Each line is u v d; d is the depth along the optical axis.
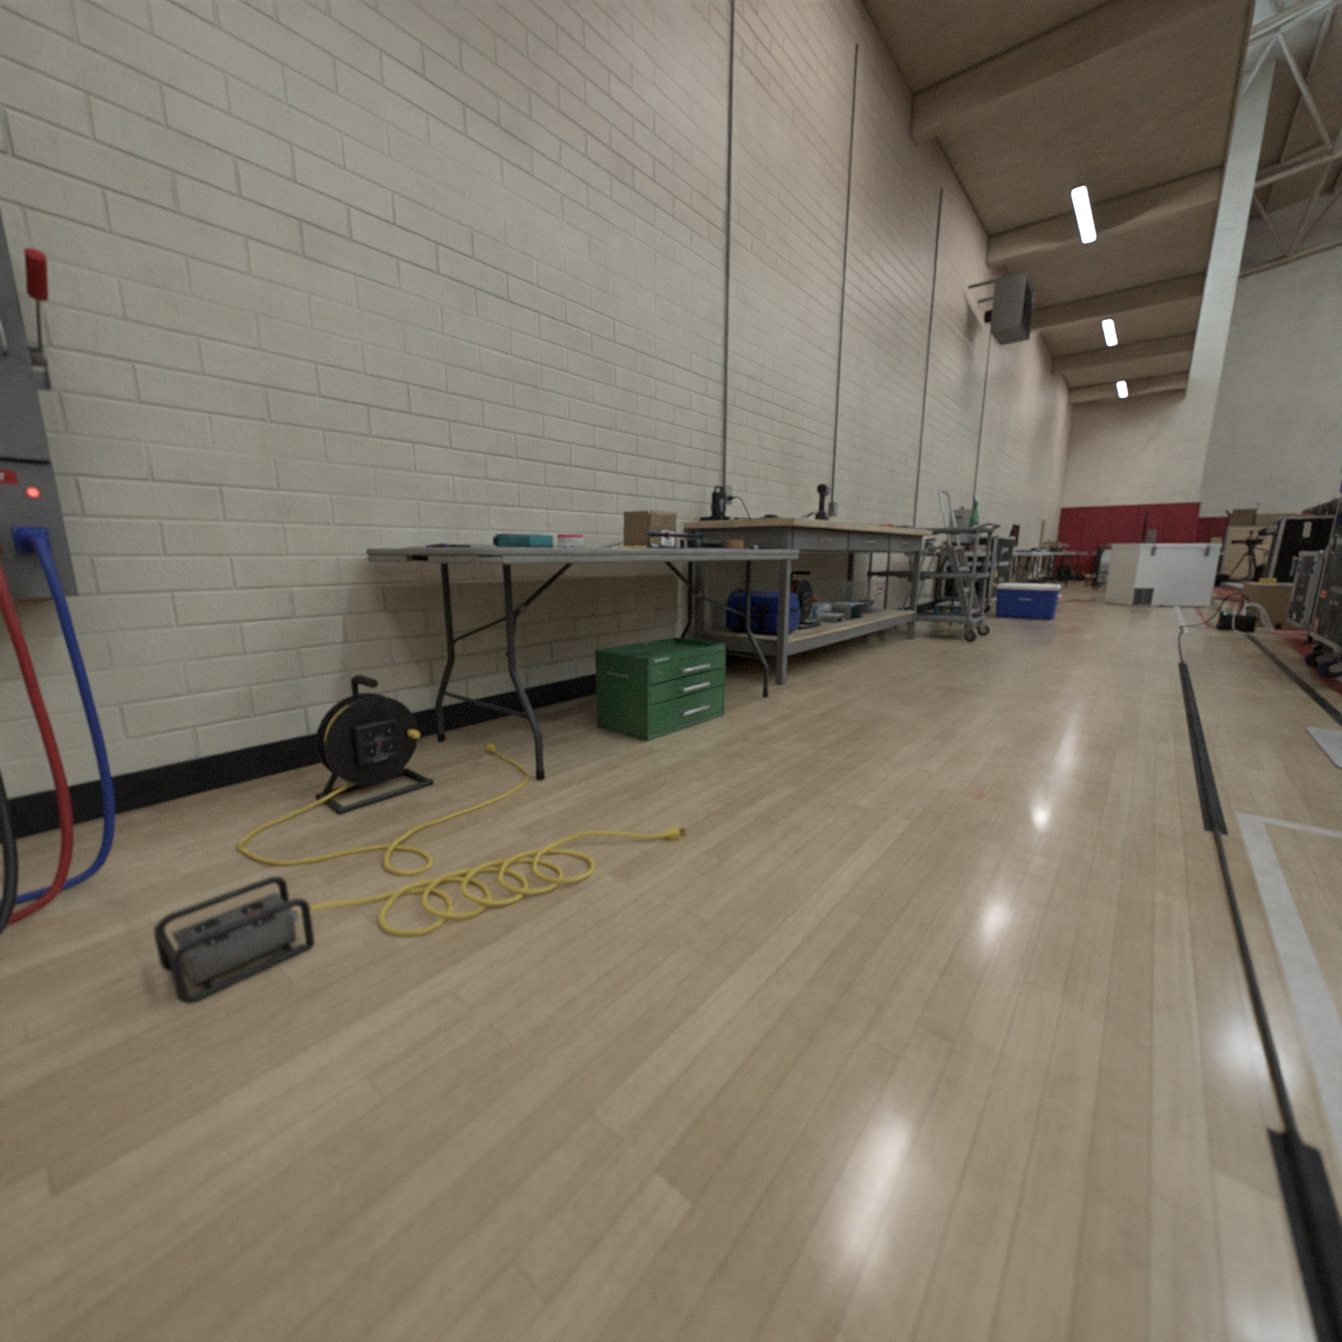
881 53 4.570
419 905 1.214
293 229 1.788
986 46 4.610
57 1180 0.682
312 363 1.872
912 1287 0.583
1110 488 14.990
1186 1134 0.737
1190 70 4.837
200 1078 0.815
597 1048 0.864
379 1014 0.928
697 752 2.145
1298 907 1.210
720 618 3.846
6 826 1.136
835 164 4.243
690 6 2.942
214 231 1.647
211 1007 0.942
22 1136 0.734
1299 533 6.736
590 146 2.586
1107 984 0.993
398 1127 0.745
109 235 1.491
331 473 1.955
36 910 1.174
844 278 4.533
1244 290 18.491
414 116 2.013
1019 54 4.603
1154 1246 0.618
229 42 1.621
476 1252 0.612
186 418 1.652
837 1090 0.797
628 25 2.662
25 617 1.463
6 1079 0.813
